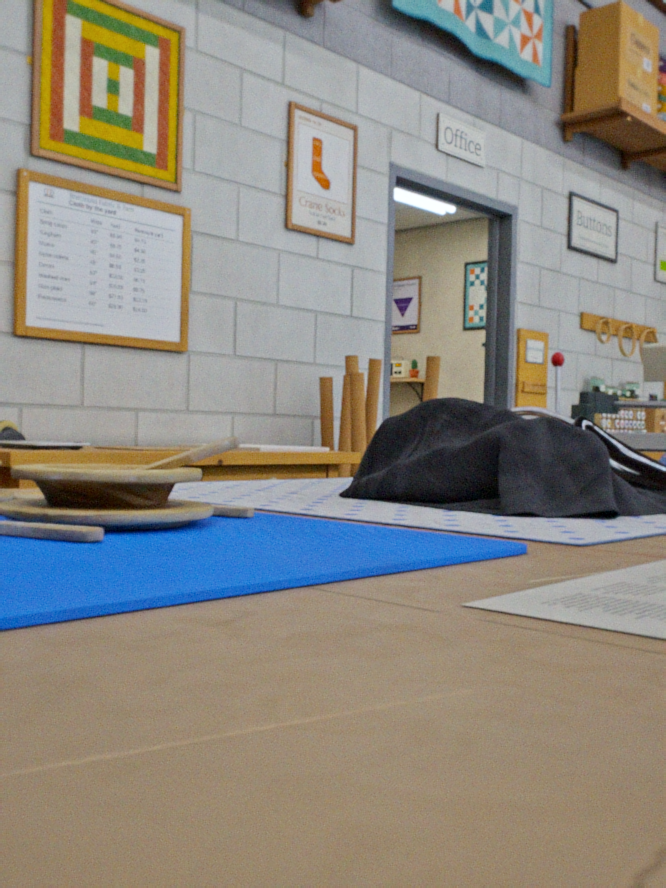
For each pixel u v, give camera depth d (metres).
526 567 0.471
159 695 0.230
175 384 3.162
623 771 0.186
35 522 0.547
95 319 2.916
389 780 0.178
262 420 3.453
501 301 4.667
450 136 4.217
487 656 0.279
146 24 3.026
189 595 0.350
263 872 0.139
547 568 0.470
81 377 2.904
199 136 3.208
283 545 0.499
